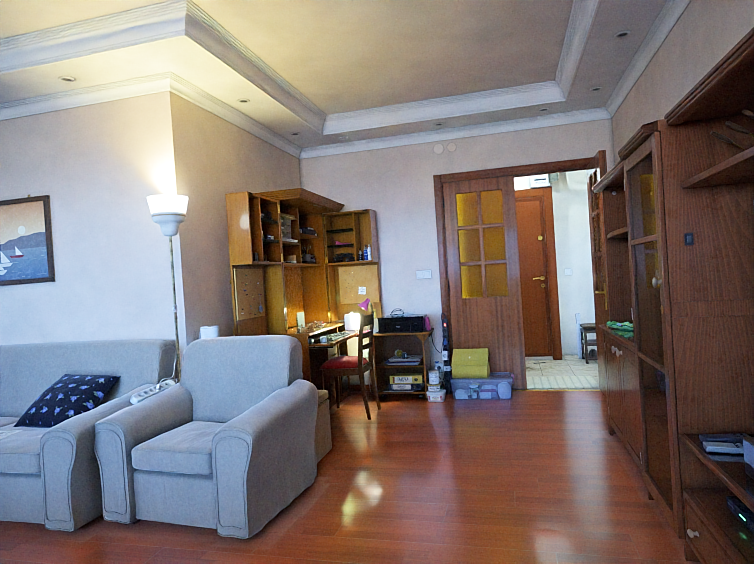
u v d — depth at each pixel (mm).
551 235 6354
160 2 2748
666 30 2987
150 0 2725
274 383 2816
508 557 2070
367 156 5235
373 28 3183
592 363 6006
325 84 4036
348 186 5295
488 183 4938
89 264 3547
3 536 2546
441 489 2763
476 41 3454
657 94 3270
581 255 6610
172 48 2965
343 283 5273
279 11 2915
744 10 2073
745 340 1900
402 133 5026
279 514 2588
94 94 3470
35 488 2566
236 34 3149
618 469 2881
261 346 2891
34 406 2988
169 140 3362
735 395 1913
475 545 2177
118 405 2787
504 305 4928
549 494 2619
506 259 4914
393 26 3174
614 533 2203
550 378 5312
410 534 2304
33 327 3684
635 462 2742
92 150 3518
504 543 2178
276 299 4170
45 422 2912
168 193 3374
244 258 3694
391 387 4874
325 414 3418
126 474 2510
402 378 4849
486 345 4980
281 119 4364
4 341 3754
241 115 4152
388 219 5195
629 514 2360
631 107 3932
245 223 3685
